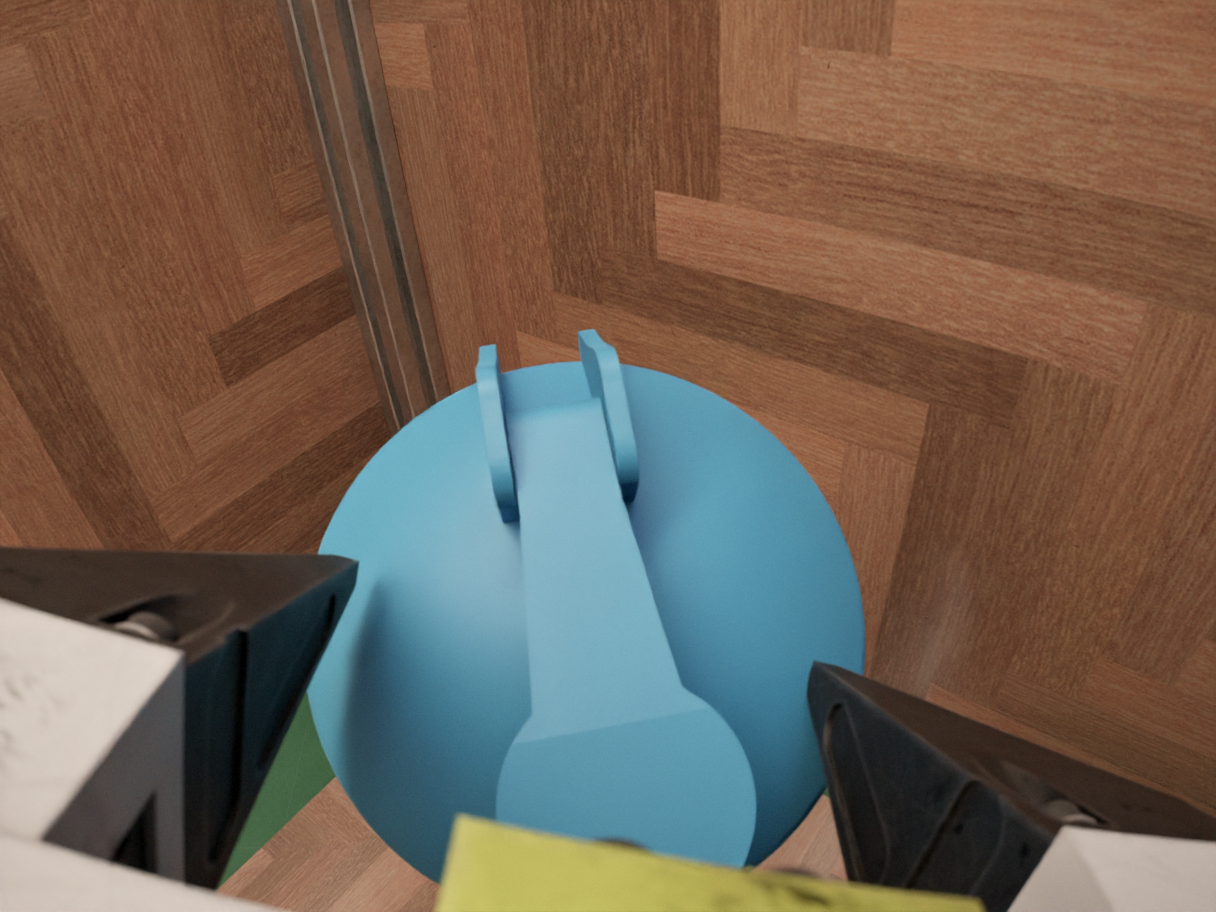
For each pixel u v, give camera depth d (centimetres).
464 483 13.6
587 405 12.8
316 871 53.1
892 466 41.4
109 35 38.0
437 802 12.3
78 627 5.8
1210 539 32.4
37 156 37.4
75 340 42.3
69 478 44.5
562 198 45.2
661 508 13.2
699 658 12.5
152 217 43.6
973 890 7.5
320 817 56.3
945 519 41.0
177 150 43.4
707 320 43.7
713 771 10.2
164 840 6.2
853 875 9.9
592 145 41.9
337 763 13.0
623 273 45.6
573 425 12.6
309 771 59.4
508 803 10.0
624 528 11.7
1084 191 28.6
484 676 12.3
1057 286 31.2
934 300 35.0
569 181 44.2
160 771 5.9
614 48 37.8
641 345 47.8
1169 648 36.5
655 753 10.2
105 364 44.2
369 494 14.2
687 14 34.6
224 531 54.9
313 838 55.0
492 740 12.1
